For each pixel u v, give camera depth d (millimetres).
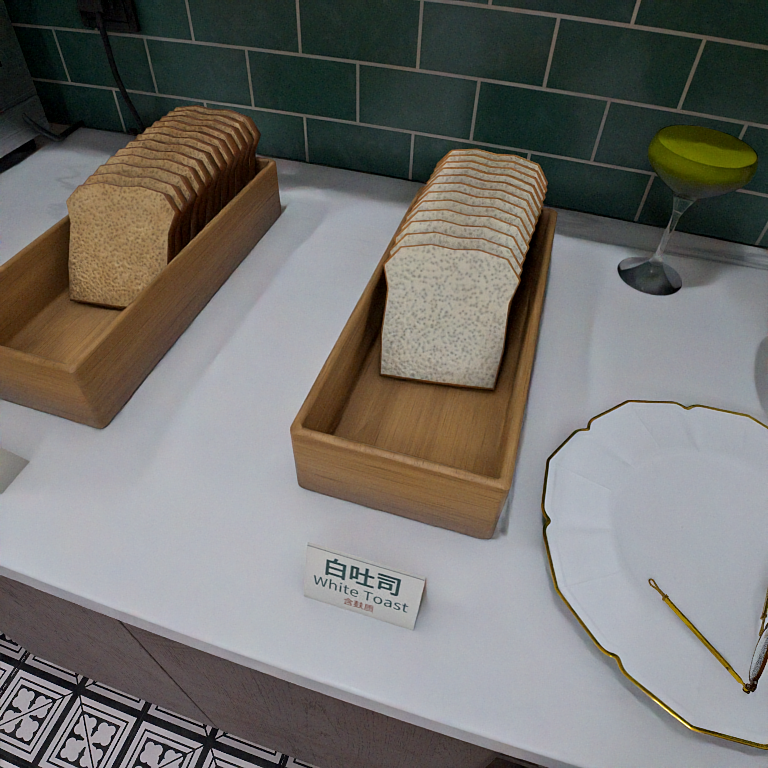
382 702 326
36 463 428
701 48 556
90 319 532
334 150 759
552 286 606
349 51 661
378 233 664
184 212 530
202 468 432
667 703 312
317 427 413
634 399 497
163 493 415
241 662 357
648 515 405
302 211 692
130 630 581
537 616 363
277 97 728
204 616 355
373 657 342
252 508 410
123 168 536
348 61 670
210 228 537
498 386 491
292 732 742
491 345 471
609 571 367
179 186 530
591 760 307
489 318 467
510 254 467
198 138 572
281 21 658
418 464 358
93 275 533
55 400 439
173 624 351
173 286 499
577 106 632
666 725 320
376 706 336
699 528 403
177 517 402
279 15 654
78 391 418
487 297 464
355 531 400
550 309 579
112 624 588
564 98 630
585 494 408
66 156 778
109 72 769
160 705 962
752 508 412
